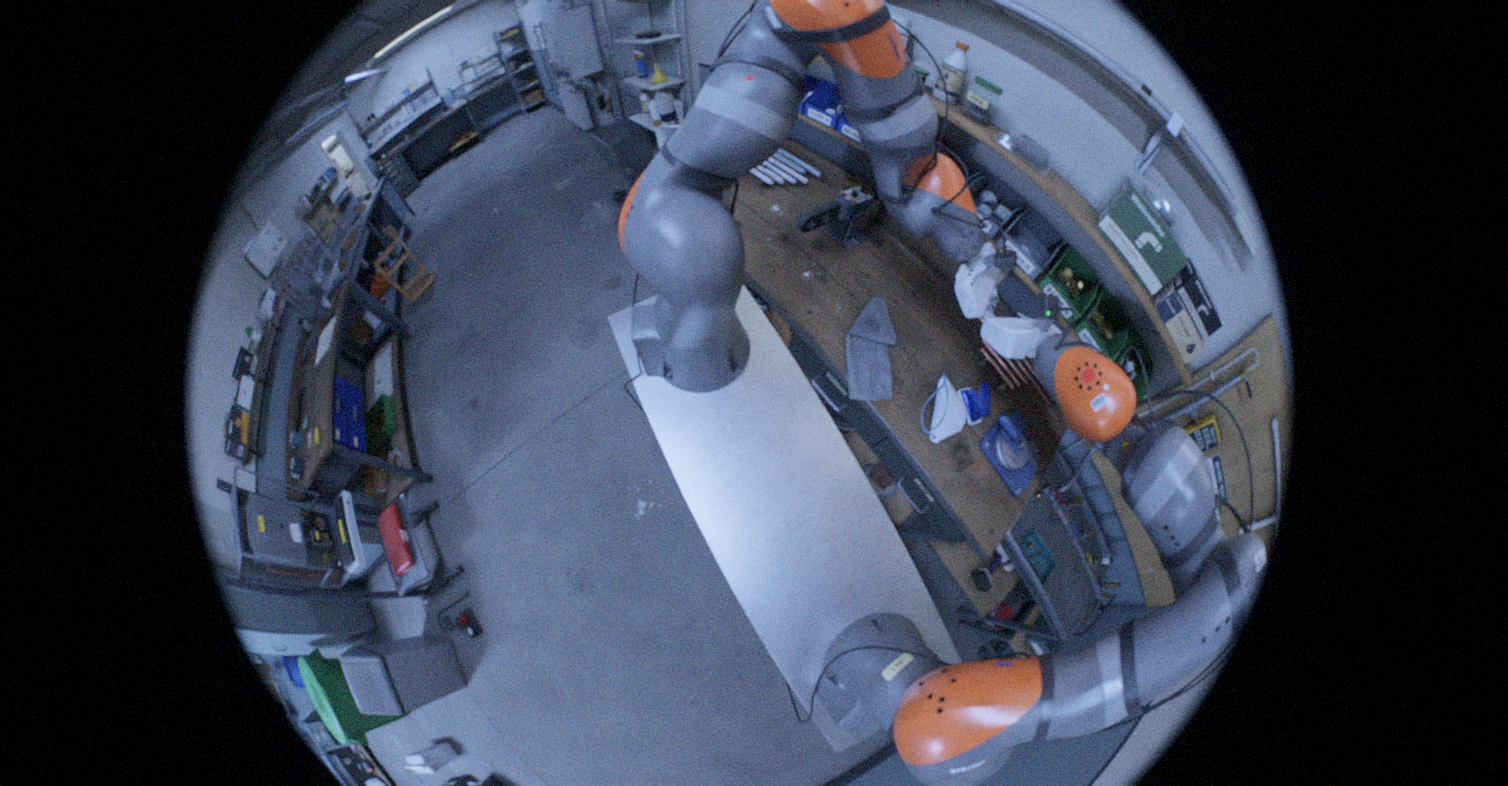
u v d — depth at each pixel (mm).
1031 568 722
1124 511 608
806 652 580
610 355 1874
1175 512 131
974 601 1164
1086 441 724
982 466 755
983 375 852
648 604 1407
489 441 1679
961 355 874
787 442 746
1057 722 116
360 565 699
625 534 1529
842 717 414
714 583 1454
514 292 2072
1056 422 798
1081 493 798
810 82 811
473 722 980
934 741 199
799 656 576
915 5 351
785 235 1024
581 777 936
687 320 541
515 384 1810
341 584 628
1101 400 275
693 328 572
